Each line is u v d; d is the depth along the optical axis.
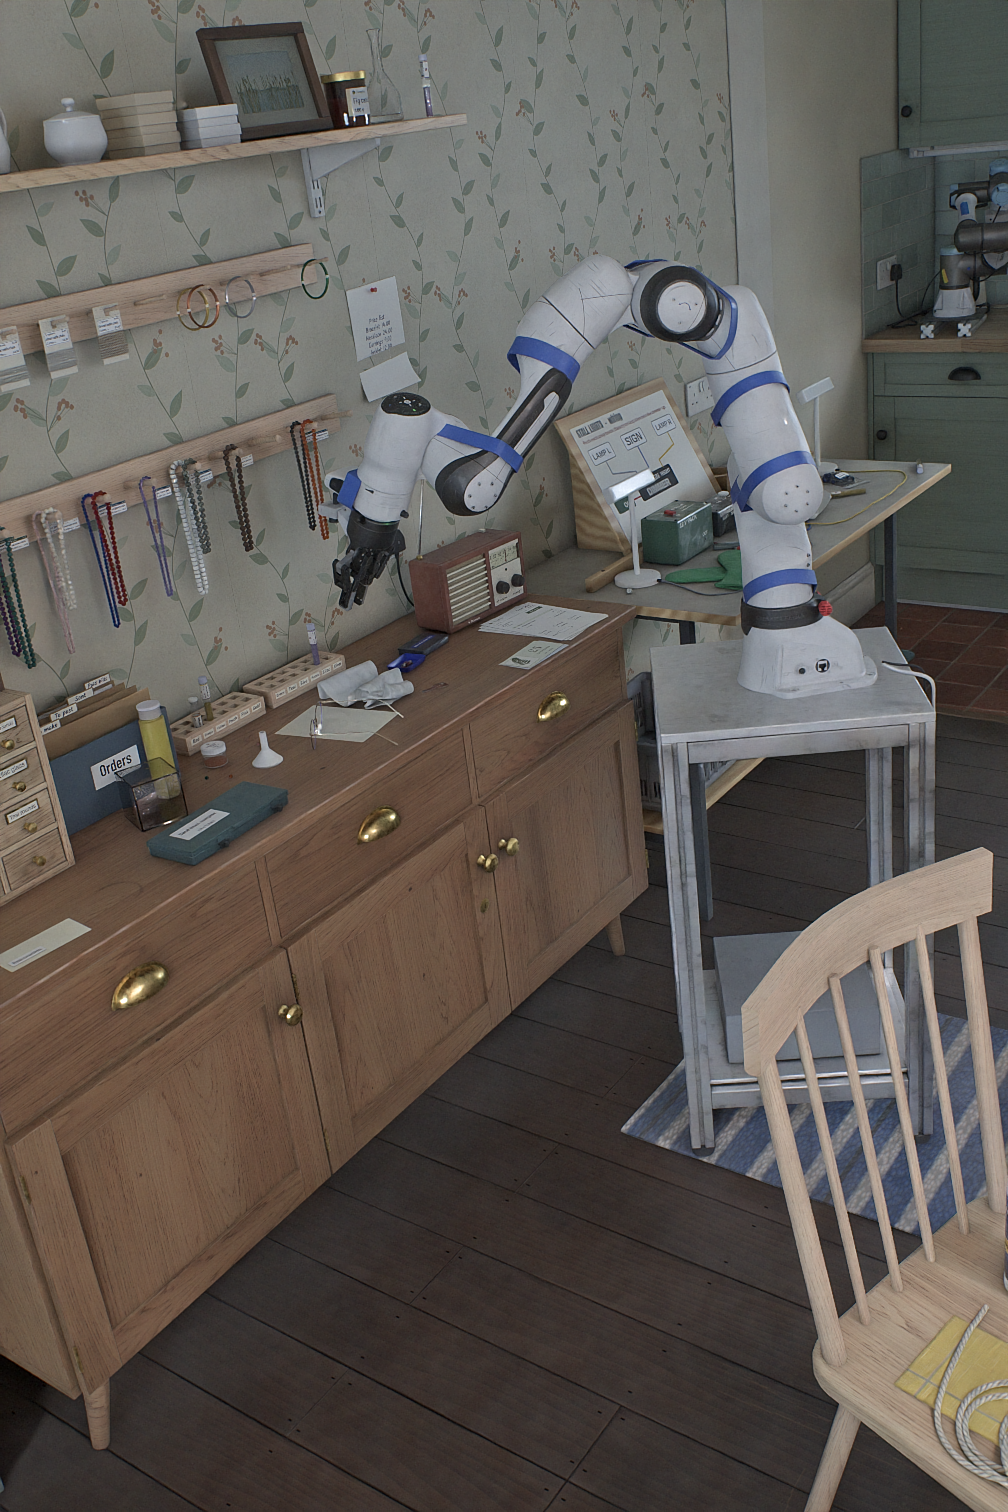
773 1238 2.411
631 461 3.446
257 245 2.558
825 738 2.262
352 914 2.365
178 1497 2.083
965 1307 1.655
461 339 3.053
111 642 2.431
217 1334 2.357
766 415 2.193
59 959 1.906
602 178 3.380
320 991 2.329
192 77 2.390
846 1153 2.570
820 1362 1.609
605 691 2.936
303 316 2.674
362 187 2.747
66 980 1.896
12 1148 1.880
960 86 4.516
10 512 2.216
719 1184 2.542
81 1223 2.003
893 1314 1.657
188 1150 2.151
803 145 4.165
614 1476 2.034
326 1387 2.234
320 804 2.247
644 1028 2.982
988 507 4.718
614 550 3.410
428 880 2.518
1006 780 3.790
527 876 2.783
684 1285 2.340
